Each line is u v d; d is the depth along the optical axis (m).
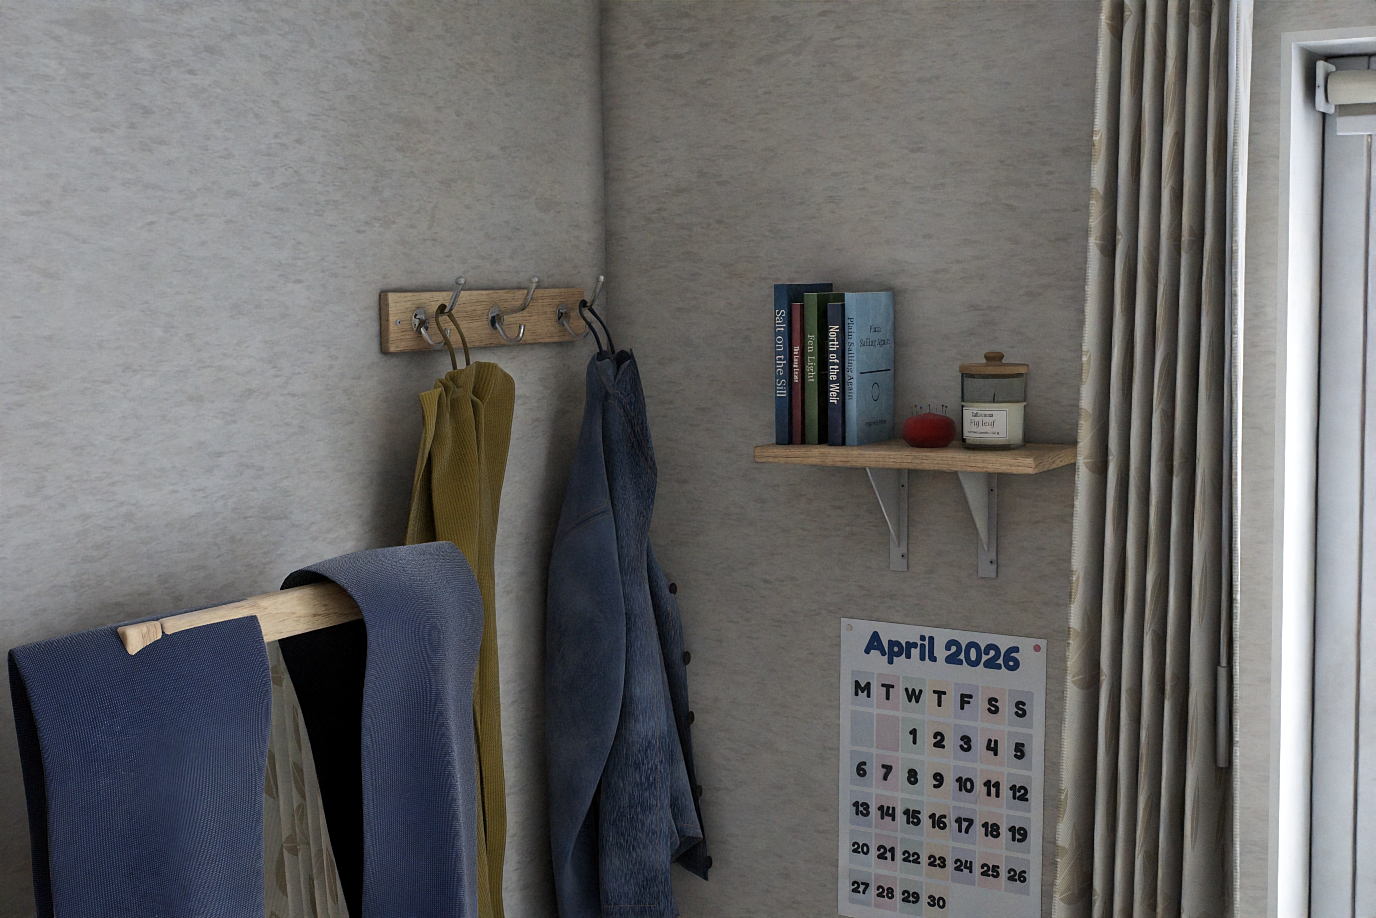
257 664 1.705
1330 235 2.255
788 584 2.489
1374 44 2.132
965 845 2.392
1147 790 2.044
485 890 2.184
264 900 1.722
